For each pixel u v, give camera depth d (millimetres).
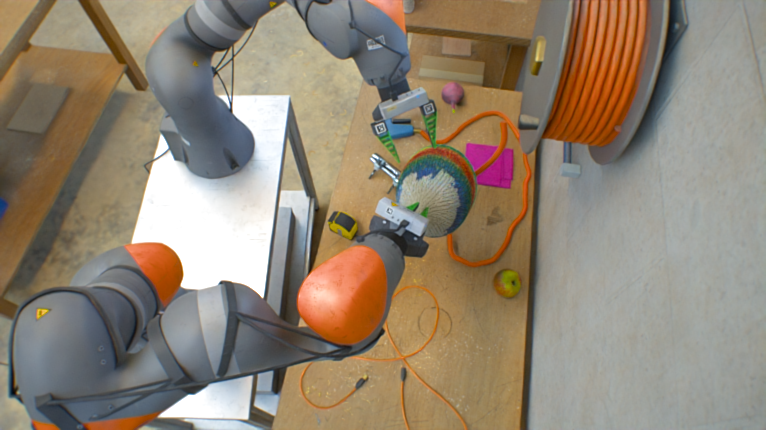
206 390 1338
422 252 913
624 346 757
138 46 3064
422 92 946
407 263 1419
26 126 2502
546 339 1217
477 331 1325
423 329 1332
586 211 1055
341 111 2786
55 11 3237
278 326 717
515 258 1417
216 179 1643
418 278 1397
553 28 792
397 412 1238
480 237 1450
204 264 1506
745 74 544
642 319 710
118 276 934
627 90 744
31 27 2058
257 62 2973
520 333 1320
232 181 1638
